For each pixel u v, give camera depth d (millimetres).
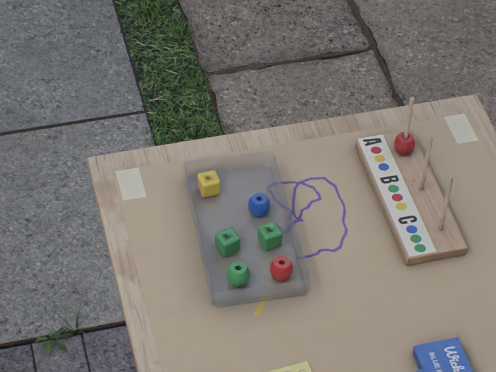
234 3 3309
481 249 1866
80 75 3105
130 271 1819
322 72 3146
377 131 2021
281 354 1732
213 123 3013
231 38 3218
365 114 2046
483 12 3316
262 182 1941
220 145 1990
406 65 3172
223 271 1824
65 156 2924
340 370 1718
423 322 1775
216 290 1801
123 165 1956
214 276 1818
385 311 1786
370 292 1807
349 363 1726
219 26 3247
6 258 2722
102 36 3202
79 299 2656
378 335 1758
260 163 1967
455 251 1845
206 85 3101
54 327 2607
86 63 3134
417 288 1815
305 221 1891
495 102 3094
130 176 1940
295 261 1840
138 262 1830
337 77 3135
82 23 3232
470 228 1892
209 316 1771
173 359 1722
